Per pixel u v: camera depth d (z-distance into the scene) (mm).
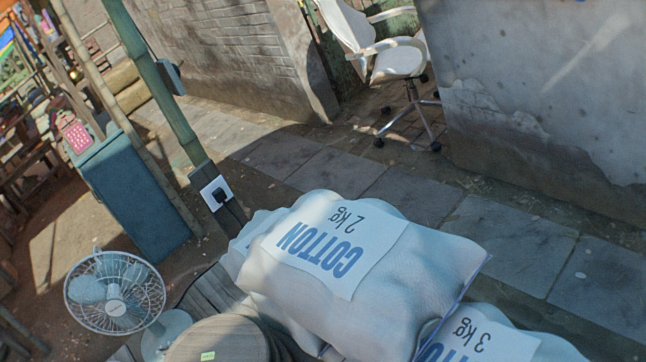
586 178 1682
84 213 3741
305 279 589
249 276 715
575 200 1813
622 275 1437
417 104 2693
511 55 1614
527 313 1535
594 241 1631
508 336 543
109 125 2446
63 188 4528
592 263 1555
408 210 2256
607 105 1376
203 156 1299
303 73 3017
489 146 2073
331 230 638
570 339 1359
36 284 3099
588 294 1463
